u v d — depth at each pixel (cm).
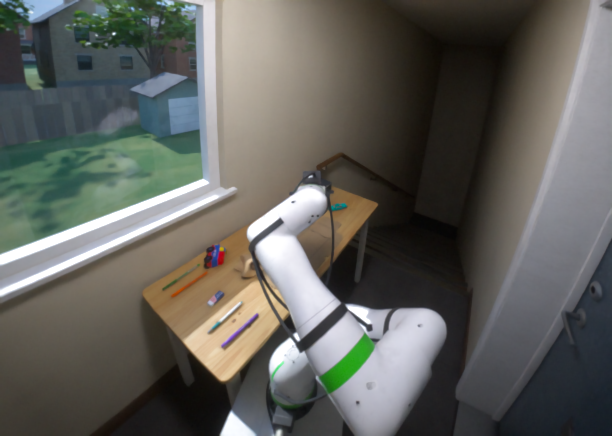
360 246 156.5
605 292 60.3
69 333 62.6
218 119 104.7
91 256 65.8
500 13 222.4
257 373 69.9
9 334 49.8
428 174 641.9
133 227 80.1
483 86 548.1
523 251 78.7
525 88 147.6
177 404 87.1
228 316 76.3
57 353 59.4
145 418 79.3
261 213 134.0
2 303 49.2
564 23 91.7
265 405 61.5
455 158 601.8
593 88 64.0
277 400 58.1
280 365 58.0
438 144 617.5
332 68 170.1
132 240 75.6
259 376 69.1
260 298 84.4
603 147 64.5
